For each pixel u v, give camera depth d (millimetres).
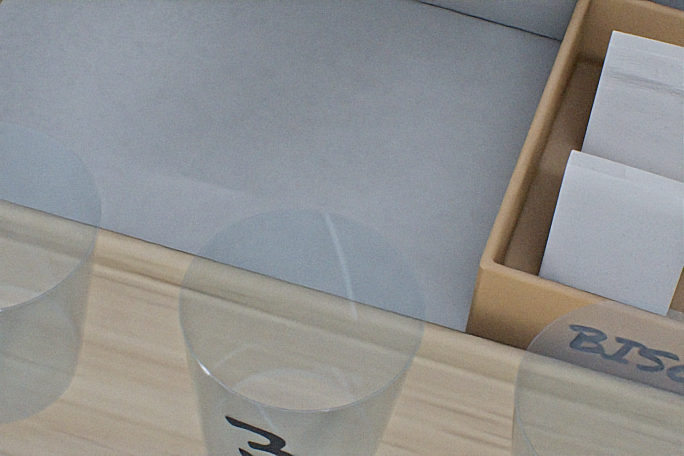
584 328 619
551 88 659
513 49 722
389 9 730
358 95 704
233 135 690
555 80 661
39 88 697
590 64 714
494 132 698
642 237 618
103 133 686
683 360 616
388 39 721
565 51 669
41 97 694
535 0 712
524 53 722
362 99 703
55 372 620
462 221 674
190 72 706
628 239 621
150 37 714
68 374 620
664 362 620
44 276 642
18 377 618
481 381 629
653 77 645
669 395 616
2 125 686
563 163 687
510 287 616
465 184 684
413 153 690
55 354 624
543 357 622
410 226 671
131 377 621
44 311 634
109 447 606
